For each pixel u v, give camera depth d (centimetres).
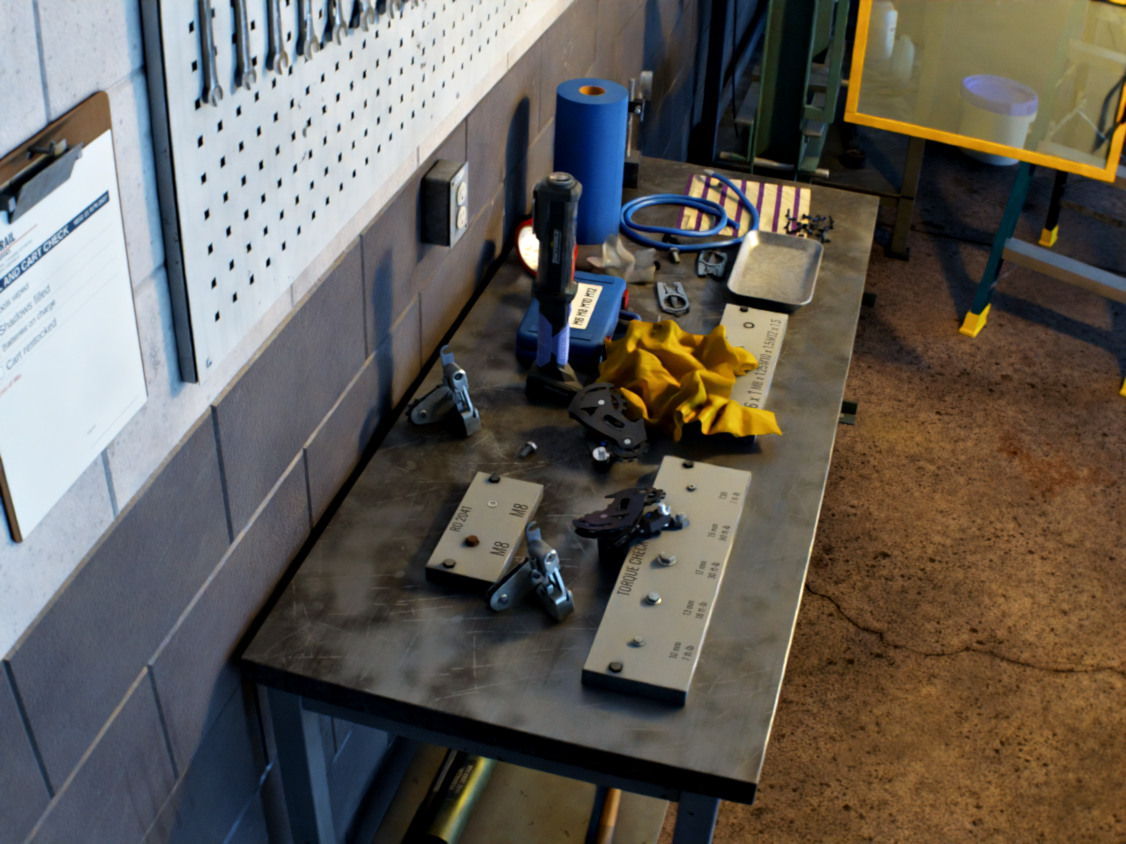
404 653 155.2
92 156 106.2
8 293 98.7
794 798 249.2
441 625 159.2
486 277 230.8
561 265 185.2
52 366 106.9
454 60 184.5
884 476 332.6
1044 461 339.7
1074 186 482.3
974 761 256.6
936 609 293.3
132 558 127.9
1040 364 378.3
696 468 181.7
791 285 225.8
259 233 136.9
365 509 176.1
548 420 193.7
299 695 153.8
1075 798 247.9
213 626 149.6
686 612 158.8
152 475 129.6
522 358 204.9
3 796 110.2
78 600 118.9
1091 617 291.3
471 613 161.1
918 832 242.1
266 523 159.3
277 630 157.2
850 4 537.2
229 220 129.6
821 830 242.7
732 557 170.9
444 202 189.6
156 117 114.5
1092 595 297.4
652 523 168.3
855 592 297.4
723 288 226.3
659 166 264.7
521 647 156.7
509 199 235.2
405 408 194.9
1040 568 305.1
